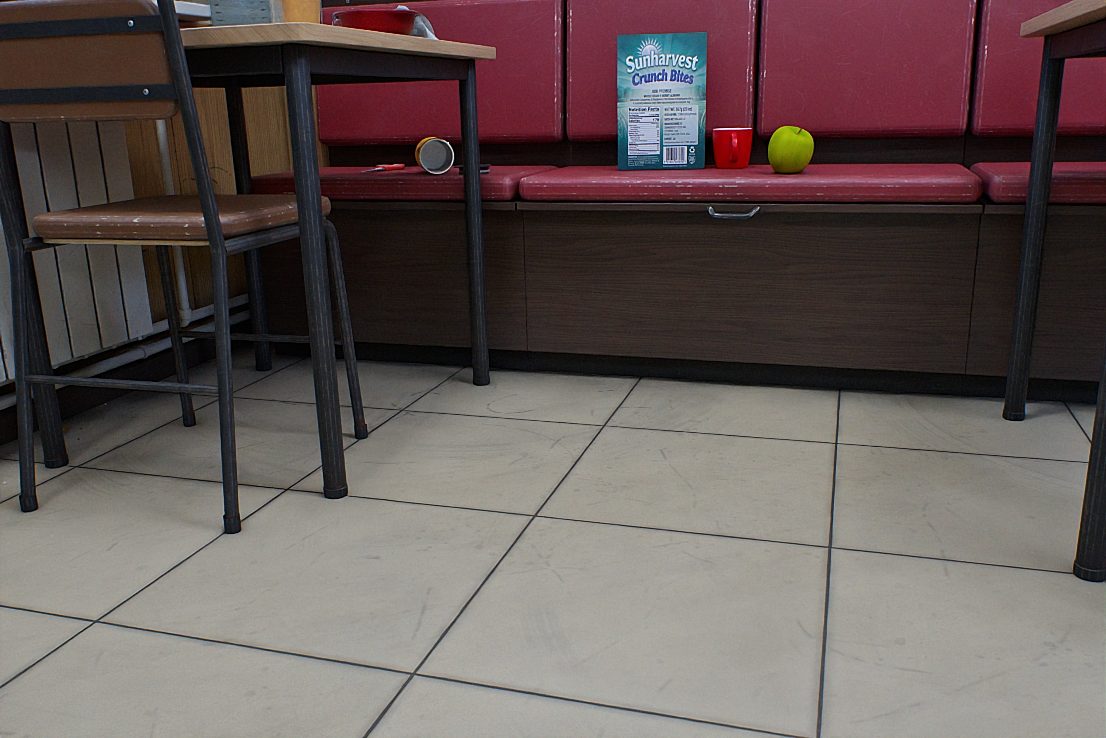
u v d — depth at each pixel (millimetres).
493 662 1116
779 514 1492
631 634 1167
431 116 2556
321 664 1121
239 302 2549
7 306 1757
